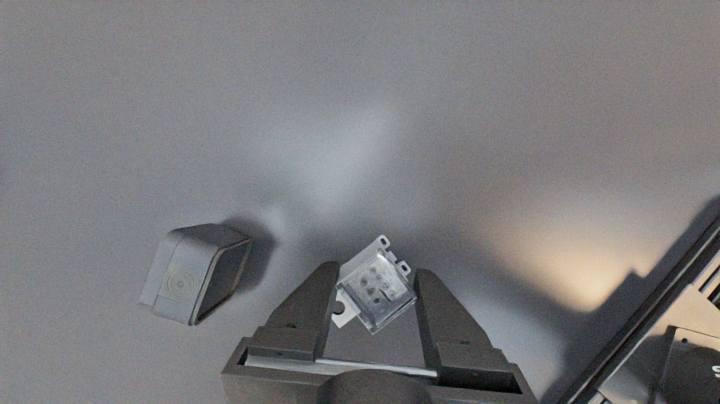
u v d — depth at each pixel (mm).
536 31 232
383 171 232
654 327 207
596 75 233
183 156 231
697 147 233
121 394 231
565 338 233
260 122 231
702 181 233
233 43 231
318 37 231
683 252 233
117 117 231
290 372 112
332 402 94
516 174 232
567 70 232
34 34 230
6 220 231
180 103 231
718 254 213
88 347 231
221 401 232
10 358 231
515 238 233
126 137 231
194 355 232
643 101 233
